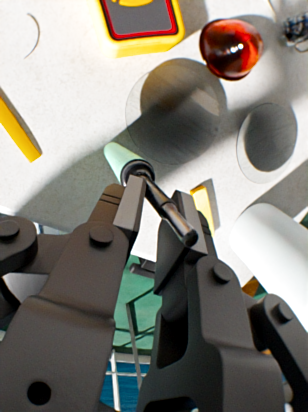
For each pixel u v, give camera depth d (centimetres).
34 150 18.2
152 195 6.3
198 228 5.3
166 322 5.0
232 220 24.4
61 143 18.2
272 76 12.8
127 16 9.2
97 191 21.6
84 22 11.0
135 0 8.2
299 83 12.5
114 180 20.9
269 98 14.4
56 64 13.4
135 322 143.9
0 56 12.2
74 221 23.8
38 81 14.3
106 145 17.8
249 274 31.5
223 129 17.3
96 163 19.7
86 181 20.9
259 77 13.2
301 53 10.1
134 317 139.6
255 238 20.3
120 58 13.3
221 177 20.7
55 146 18.4
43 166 19.5
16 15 9.9
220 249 27.5
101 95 15.5
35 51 12.4
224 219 24.3
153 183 7.0
